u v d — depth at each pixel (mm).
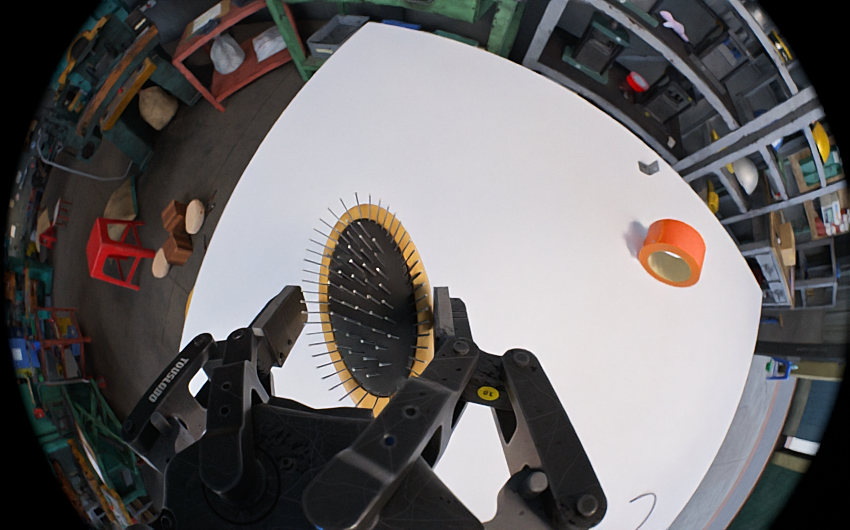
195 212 1040
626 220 449
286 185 424
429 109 448
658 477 402
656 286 442
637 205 455
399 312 125
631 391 420
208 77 1219
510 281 427
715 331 445
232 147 1177
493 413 82
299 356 401
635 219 451
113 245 739
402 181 433
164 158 1150
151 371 1026
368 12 1175
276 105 1209
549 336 422
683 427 418
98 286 1023
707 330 443
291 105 439
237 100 1206
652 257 420
